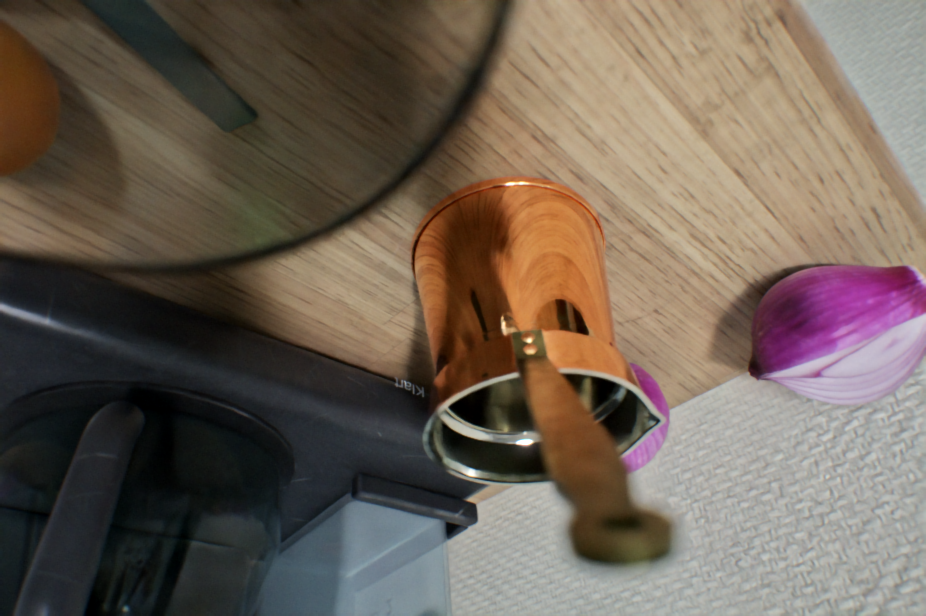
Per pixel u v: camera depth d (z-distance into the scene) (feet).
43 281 0.810
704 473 1.216
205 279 0.932
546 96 0.743
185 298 0.960
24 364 0.832
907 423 1.004
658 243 0.942
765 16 0.688
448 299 0.765
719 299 1.052
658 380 1.227
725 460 1.197
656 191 0.865
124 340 0.838
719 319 1.093
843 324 0.855
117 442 0.694
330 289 0.968
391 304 1.004
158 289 0.941
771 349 0.929
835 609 0.965
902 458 0.988
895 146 1.227
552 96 0.744
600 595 1.263
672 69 0.728
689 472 1.240
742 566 1.091
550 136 0.786
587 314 0.725
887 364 0.934
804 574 1.016
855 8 1.448
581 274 0.761
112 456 0.683
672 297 1.039
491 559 1.513
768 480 1.123
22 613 0.573
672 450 1.289
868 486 1.005
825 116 0.791
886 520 0.968
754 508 1.119
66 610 0.586
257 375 0.935
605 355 0.671
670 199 0.878
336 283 0.958
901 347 0.920
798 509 1.066
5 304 0.769
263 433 0.988
